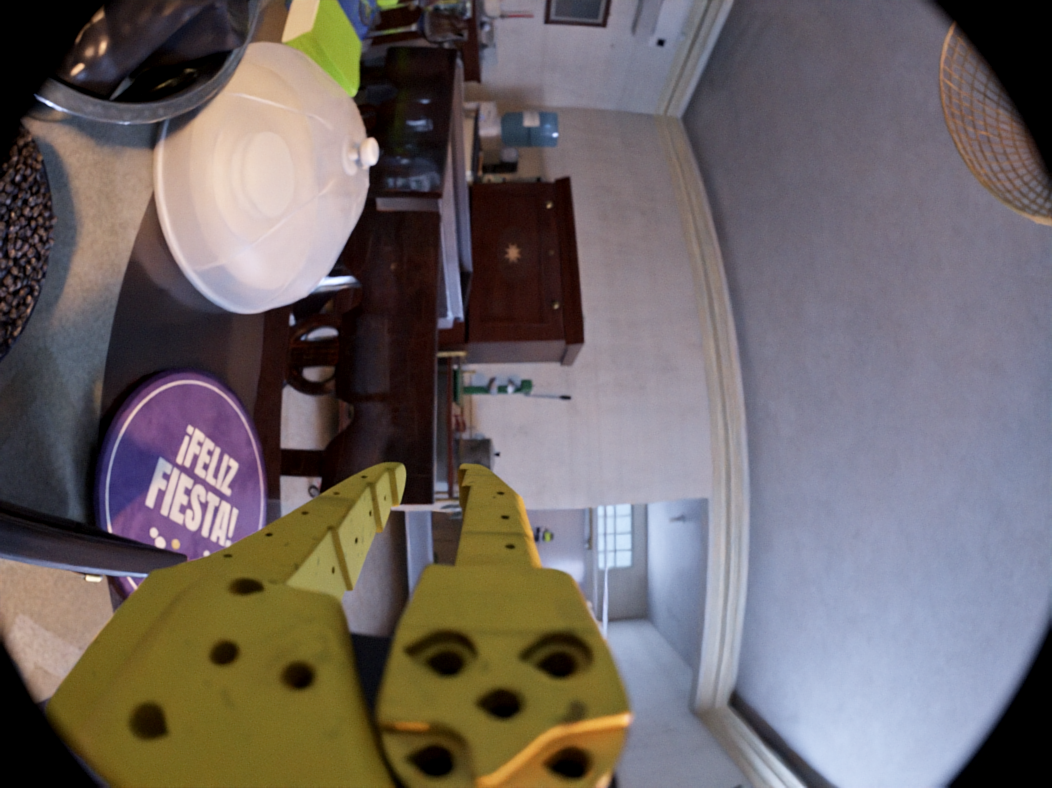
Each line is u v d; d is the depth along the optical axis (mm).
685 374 2371
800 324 1672
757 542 2048
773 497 1925
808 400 1641
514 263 1975
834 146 1162
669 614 3353
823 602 1376
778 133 1529
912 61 553
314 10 290
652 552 3987
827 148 1211
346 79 430
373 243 590
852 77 887
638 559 4158
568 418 2321
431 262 615
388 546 2953
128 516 181
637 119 2693
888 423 1109
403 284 608
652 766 1582
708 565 2195
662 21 1628
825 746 1016
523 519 76
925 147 686
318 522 69
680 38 1842
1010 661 324
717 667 2028
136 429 199
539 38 2008
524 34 1972
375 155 334
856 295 1250
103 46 56
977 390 677
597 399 2340
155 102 114
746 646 1975
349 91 461
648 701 2324
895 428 1070
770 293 1911
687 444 2307
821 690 1206
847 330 1333
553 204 2036
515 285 1958
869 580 1111
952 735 404
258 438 366
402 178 609
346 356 582
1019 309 476
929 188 736
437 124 678
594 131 2655
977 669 444
